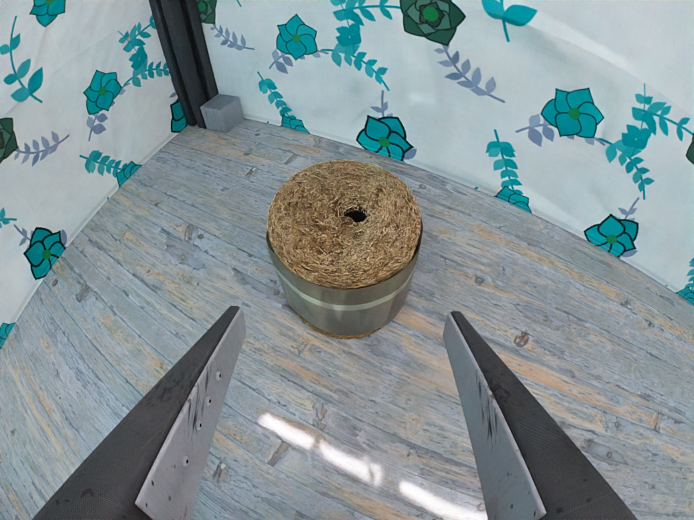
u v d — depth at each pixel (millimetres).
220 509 169
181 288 262
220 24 283
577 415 195
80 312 248
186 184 332
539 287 257
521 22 169
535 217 299
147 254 282
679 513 118
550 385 211
